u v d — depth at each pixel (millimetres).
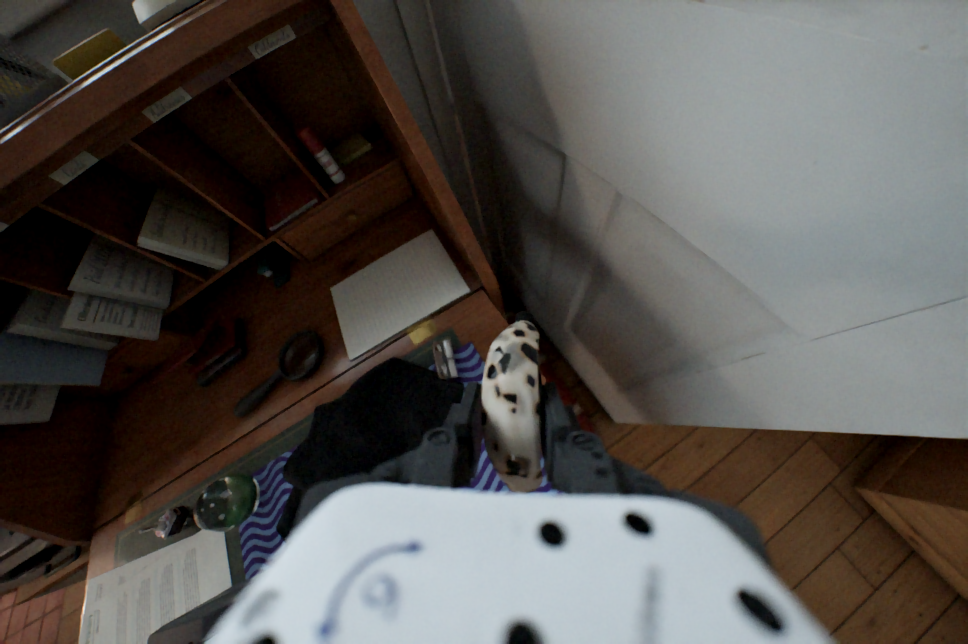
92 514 335
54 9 204
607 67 222
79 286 285
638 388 574
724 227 217
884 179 118
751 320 247
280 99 365
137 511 325
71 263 301
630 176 279
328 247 469
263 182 443
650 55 185
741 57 141
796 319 199
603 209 354
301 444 295
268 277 482
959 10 79
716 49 149
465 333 352
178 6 177
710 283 271
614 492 61
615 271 420
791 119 138
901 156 108
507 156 502
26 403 317
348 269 443
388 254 431
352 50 240
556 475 87
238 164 399
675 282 314
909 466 590
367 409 312
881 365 159
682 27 157
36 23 206
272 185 444
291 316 425
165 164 254
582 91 262
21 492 285
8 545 308
